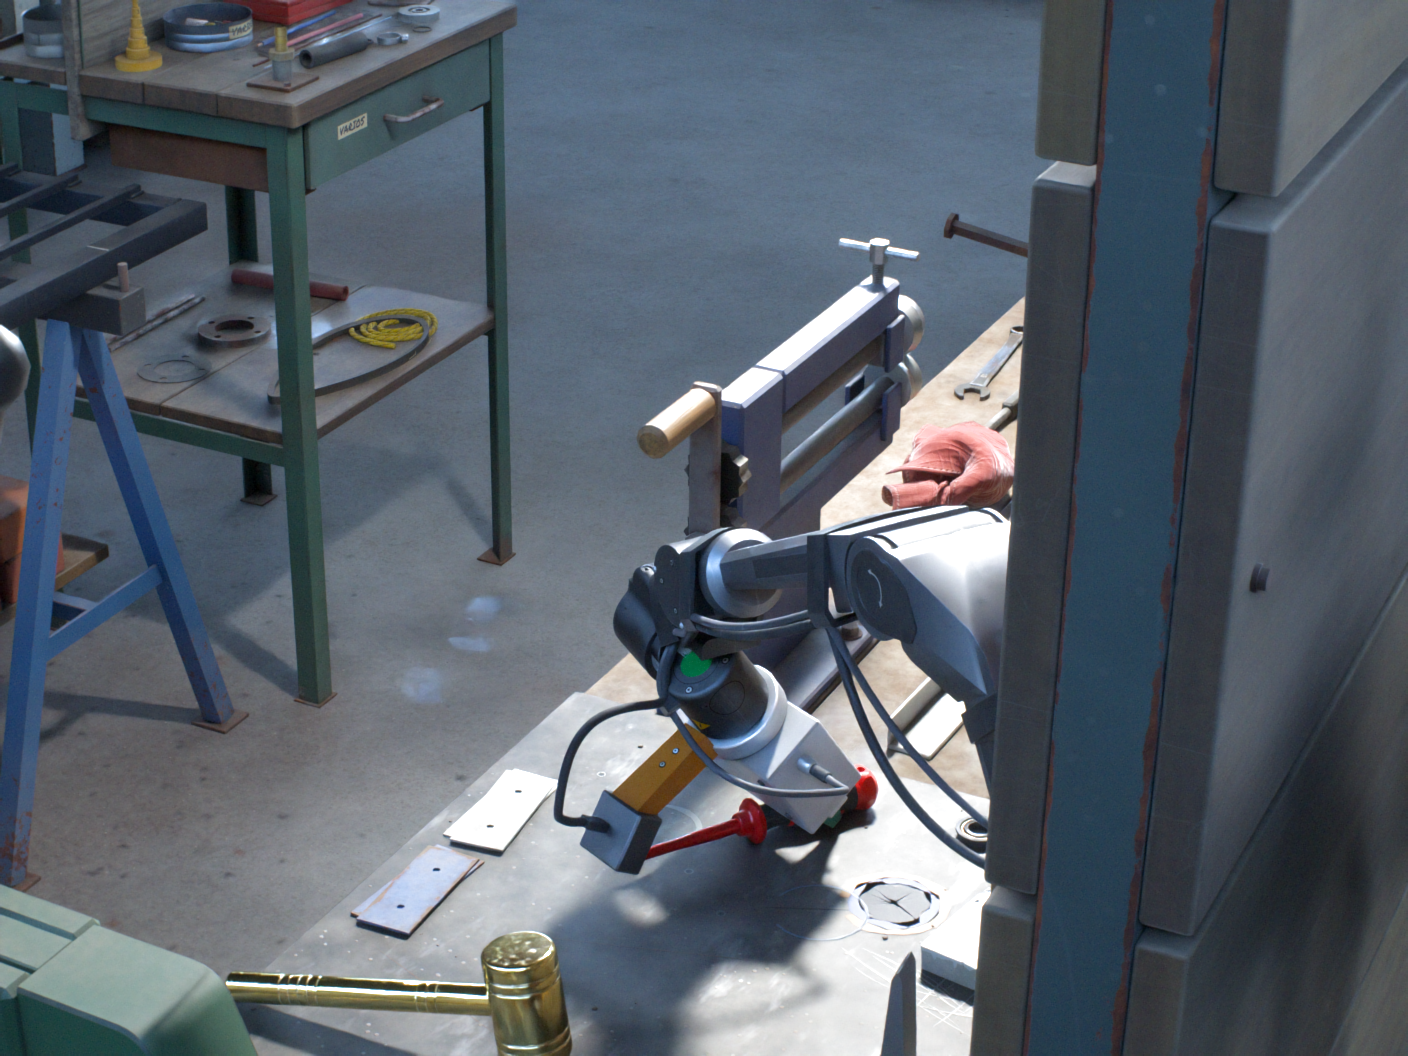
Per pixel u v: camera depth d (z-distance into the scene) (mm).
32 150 5881
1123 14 590
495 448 4138
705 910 1771
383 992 1624
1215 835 678
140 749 3654
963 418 2523
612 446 4593
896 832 1860
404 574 4147
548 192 5813
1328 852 856
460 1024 1652
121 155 3584
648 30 7034
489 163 3932
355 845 3445
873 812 1884
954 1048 1634
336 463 4519
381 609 4041
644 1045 1635
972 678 1401
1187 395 621
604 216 5673
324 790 3567
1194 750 659
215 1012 1155
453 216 5666
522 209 5710
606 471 4500
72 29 3477
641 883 1799
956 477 2296
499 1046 1604
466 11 3774
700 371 4900
